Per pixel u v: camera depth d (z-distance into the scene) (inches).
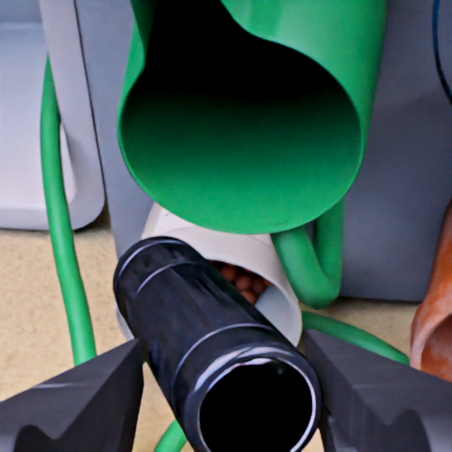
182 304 6.39
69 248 24.47
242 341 5.45
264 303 24.86
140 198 25.07
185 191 16.74
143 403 25.94
